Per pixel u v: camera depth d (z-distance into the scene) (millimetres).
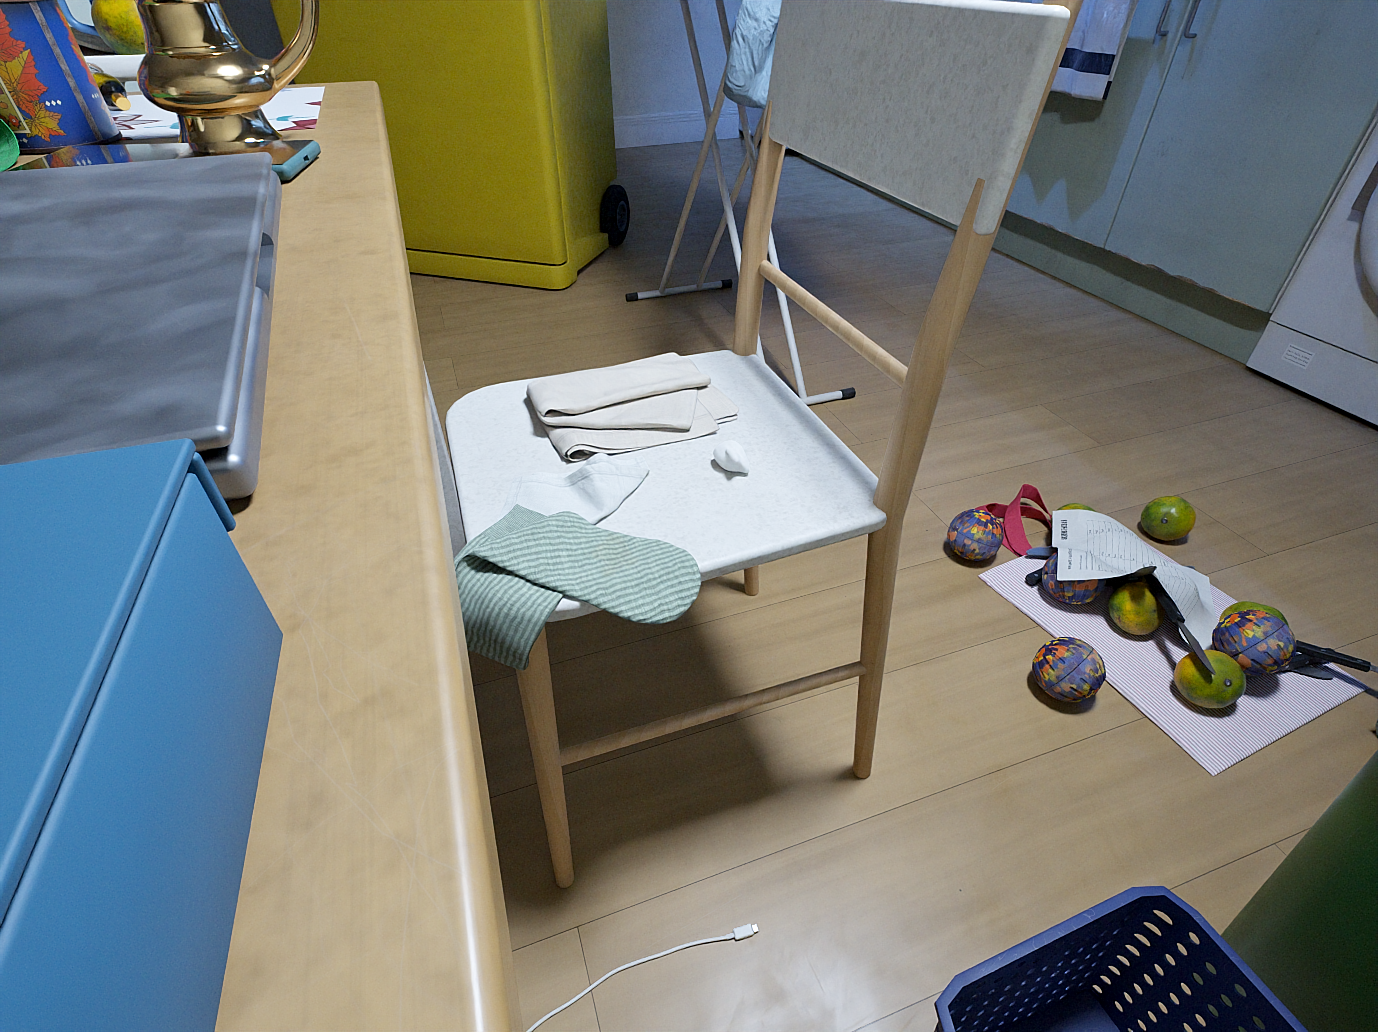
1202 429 1589
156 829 90
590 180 2356
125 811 85
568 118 2146
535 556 572
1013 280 2299
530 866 849
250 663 129
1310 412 1640
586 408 755
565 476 688
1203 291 1885
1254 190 1664
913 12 529
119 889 81
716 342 1966
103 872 79
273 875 111
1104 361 1851
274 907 107
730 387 828
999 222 499
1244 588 1201
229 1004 97
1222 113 1694
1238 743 963
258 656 133
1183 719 990
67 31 489
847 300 2188
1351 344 1569
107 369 193
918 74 531
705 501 658
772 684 1053
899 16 543
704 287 2249
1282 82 1570
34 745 76
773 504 654
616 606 560
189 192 331
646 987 750
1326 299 1594
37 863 71
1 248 270
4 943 65
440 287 2303
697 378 801
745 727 996
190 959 92
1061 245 2270
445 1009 96
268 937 104
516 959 772
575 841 872
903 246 2570
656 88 3769
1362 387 1570
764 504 654
